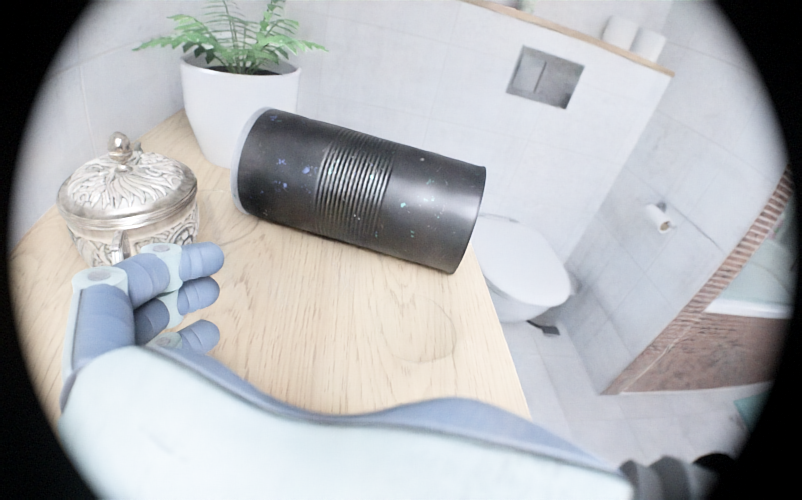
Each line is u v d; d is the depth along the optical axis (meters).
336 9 1.005
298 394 0.204
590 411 1.279
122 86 0.350
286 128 0.273
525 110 1.232
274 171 0.267
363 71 1.123
